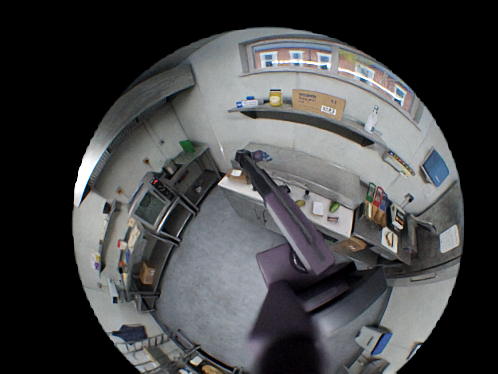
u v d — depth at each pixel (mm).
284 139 1048
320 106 433
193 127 1213
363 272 338
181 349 777
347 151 802
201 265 1638
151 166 1093
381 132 409
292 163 995
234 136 1245
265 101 675
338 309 234
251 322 1262
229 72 360
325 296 410
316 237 377
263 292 1448
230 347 1045
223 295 1443
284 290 256
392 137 358
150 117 527
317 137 853
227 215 1962
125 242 868
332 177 907
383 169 672
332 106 389
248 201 1145
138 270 1236
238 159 647
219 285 1506
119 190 620
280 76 385
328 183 880
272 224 1414
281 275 478
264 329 86
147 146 831
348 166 937
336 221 832
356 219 834
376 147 560
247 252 1692
